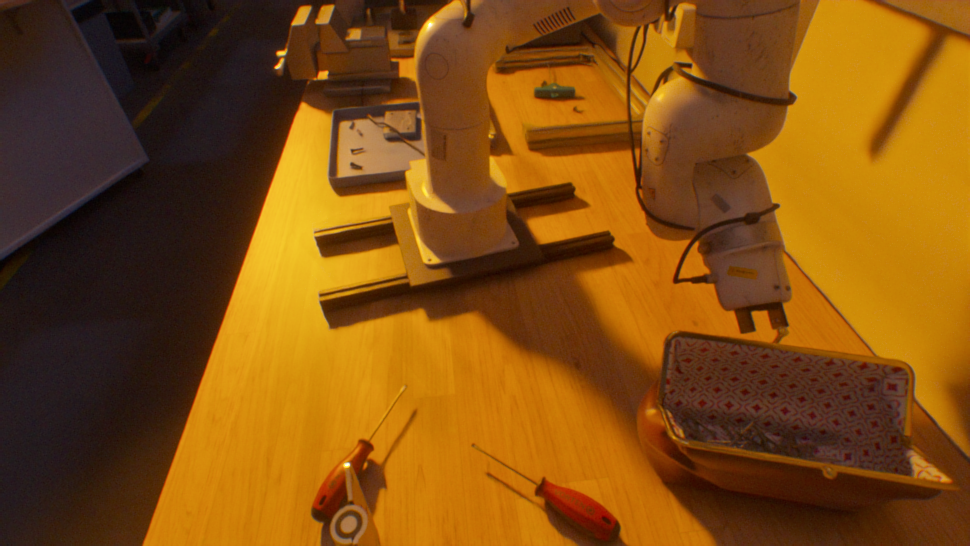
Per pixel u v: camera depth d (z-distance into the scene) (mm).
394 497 455
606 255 699
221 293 1885
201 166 2565
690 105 445
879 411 439
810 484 379
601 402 526
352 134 963
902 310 551
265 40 3975
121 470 1381
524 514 443
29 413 1516
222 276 1954
